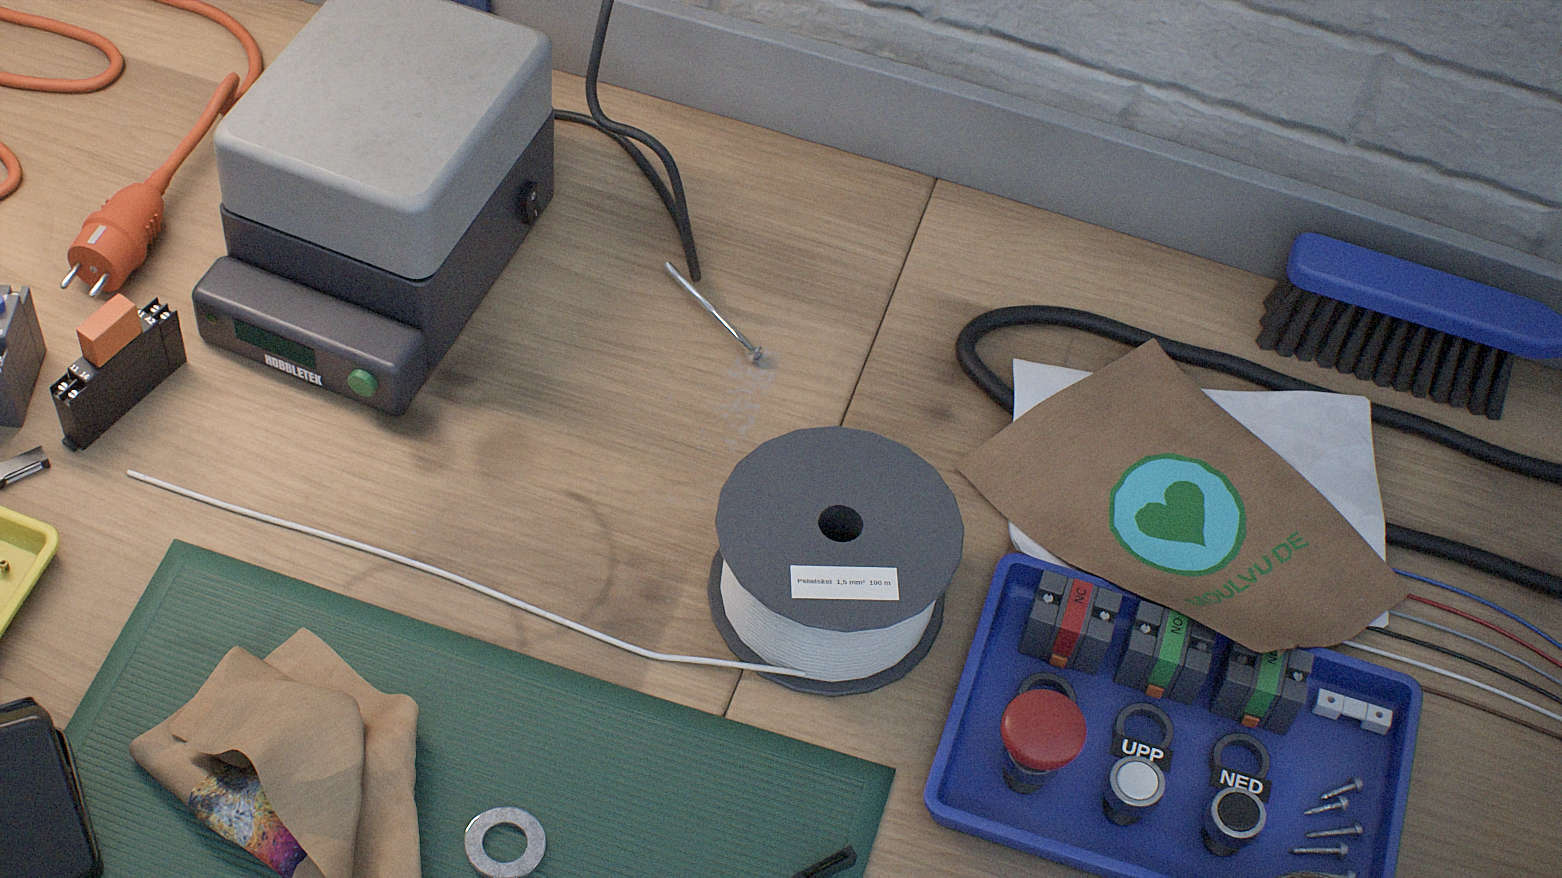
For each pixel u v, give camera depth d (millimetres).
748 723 930
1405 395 1076
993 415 1056
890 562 918
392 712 901
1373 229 1072
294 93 1015
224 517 994
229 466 1015
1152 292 1119
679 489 1017
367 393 1021
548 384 1058
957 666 954
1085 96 1151
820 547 922
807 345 1082
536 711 928
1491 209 1094
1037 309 1092
